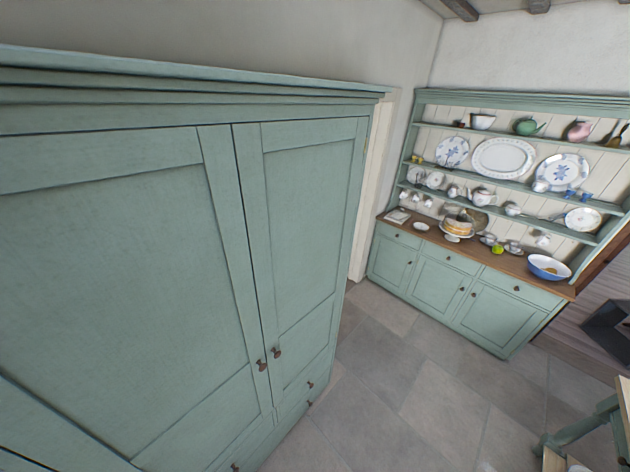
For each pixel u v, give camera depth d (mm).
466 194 2100
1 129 246
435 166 2047
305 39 1001
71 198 312
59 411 412
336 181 751
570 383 1908
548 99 1404
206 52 761
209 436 817
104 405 472
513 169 1786
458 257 1940
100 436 495
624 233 1549
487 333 2019
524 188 1685
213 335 623
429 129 2114
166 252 437
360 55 1281
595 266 1705
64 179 295
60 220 313
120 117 310
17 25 497
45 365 368
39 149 270
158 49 674
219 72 343
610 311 2248
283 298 804
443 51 1856
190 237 460
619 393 1071
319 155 640
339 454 1463
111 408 486
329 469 1402
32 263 310
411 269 2316
